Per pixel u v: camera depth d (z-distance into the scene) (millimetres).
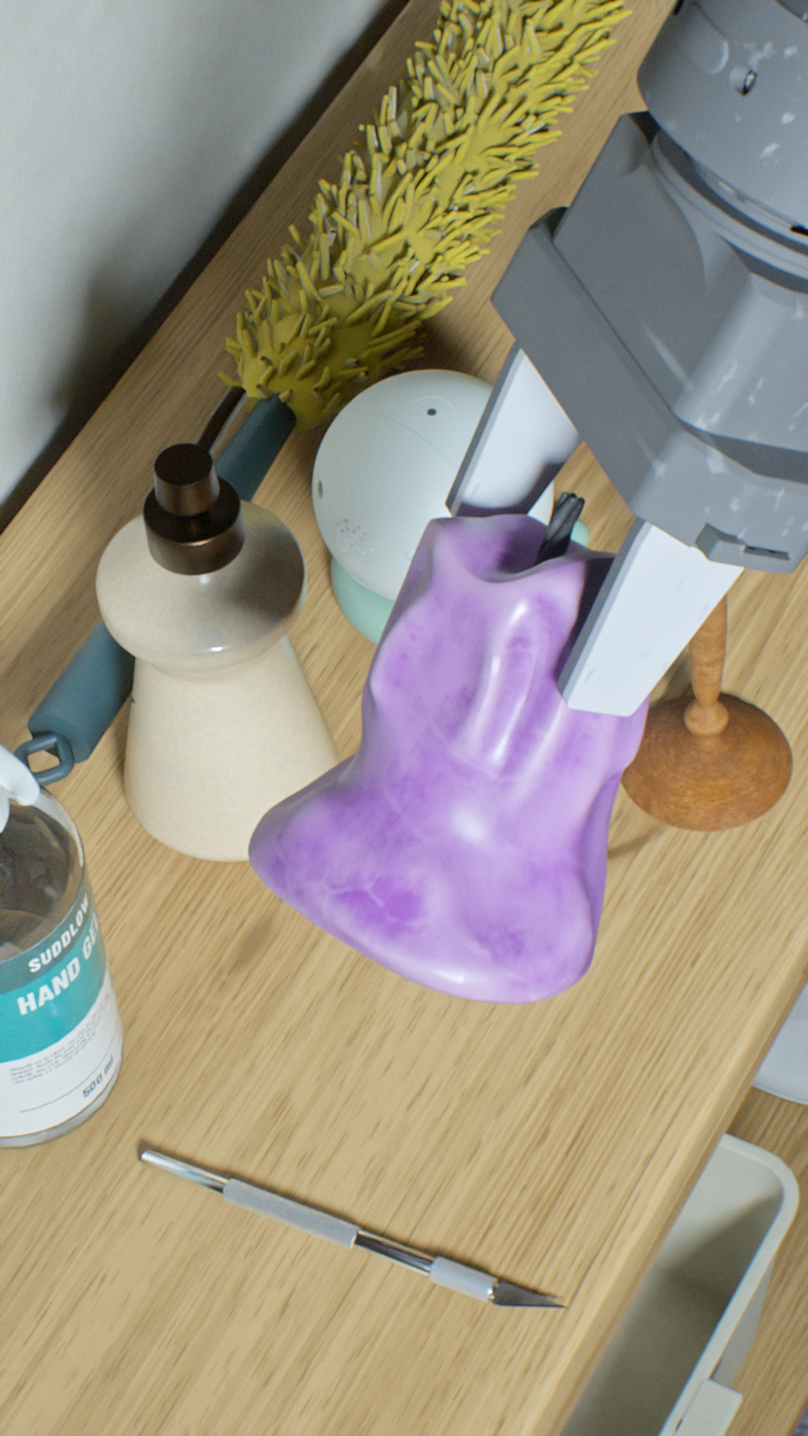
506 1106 1136
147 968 1185
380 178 1353
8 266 1288
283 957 1182
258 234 1398
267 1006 1170
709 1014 1149
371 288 1316
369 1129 1136
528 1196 1114
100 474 1327
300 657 1261
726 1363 1650
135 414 1345
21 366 1325
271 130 1447
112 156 1330
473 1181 1120
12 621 1287
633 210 842
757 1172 1646
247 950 1185
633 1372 1721
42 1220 1129
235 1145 1138
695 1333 1730
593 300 851
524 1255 1101
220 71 1386
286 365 1301
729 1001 1151
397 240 1330
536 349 866
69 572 1299
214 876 1206
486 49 1394
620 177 848
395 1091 1144
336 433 1220
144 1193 1131
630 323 837
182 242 1410
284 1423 1075
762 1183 1649
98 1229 1124
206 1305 1103
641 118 850
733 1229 1691
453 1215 1113
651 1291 1748
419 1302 1095
